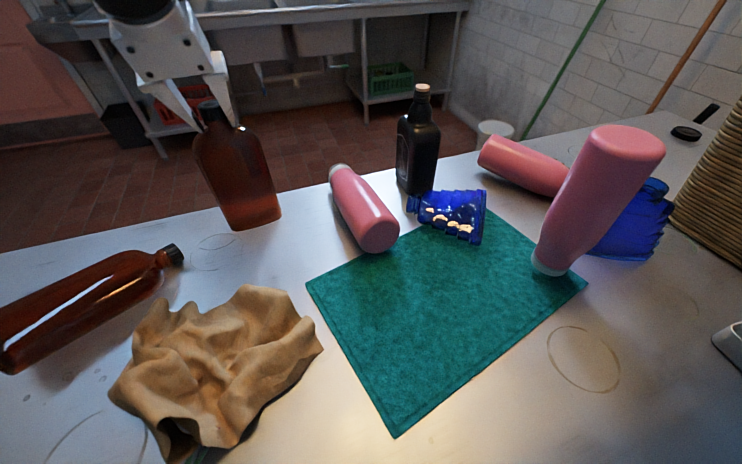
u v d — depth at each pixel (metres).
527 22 1.903
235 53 2.053
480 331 0.396
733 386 0.354
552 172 0.553
